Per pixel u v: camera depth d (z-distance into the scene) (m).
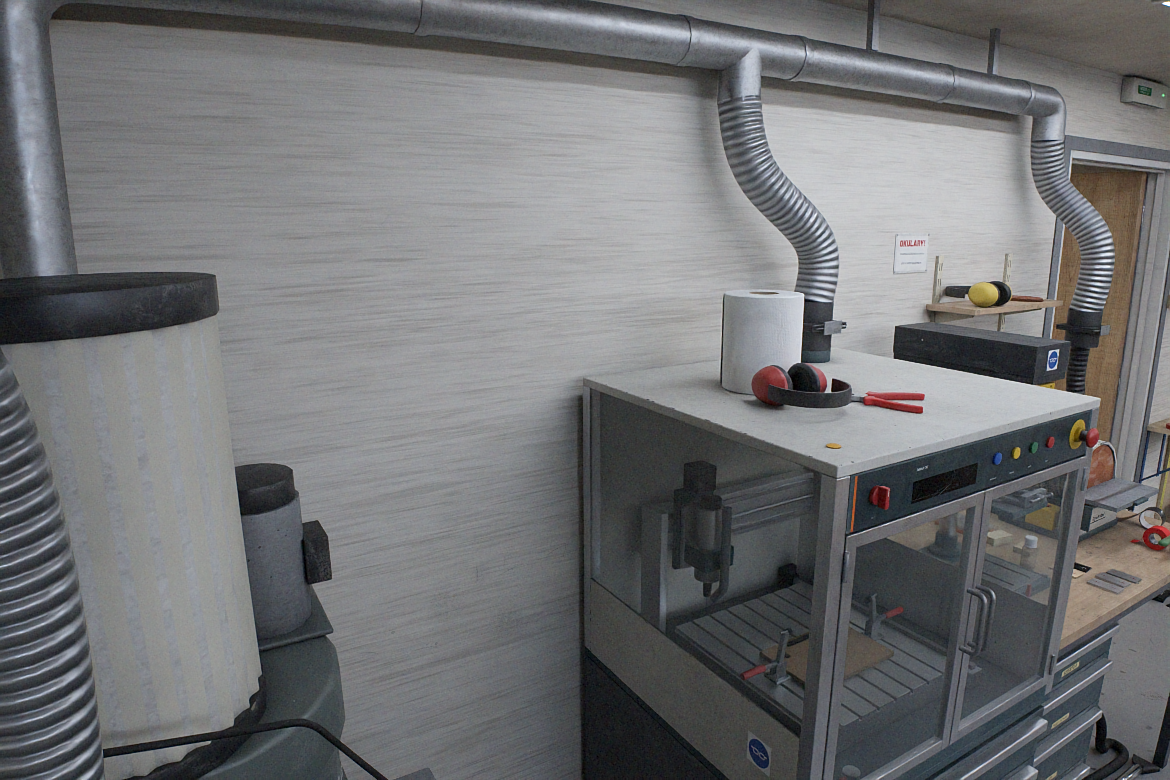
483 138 1.507
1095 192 3.392
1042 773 1.960
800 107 1.923
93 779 0.582
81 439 0.735
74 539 0.752
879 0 1.849
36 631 0.530
